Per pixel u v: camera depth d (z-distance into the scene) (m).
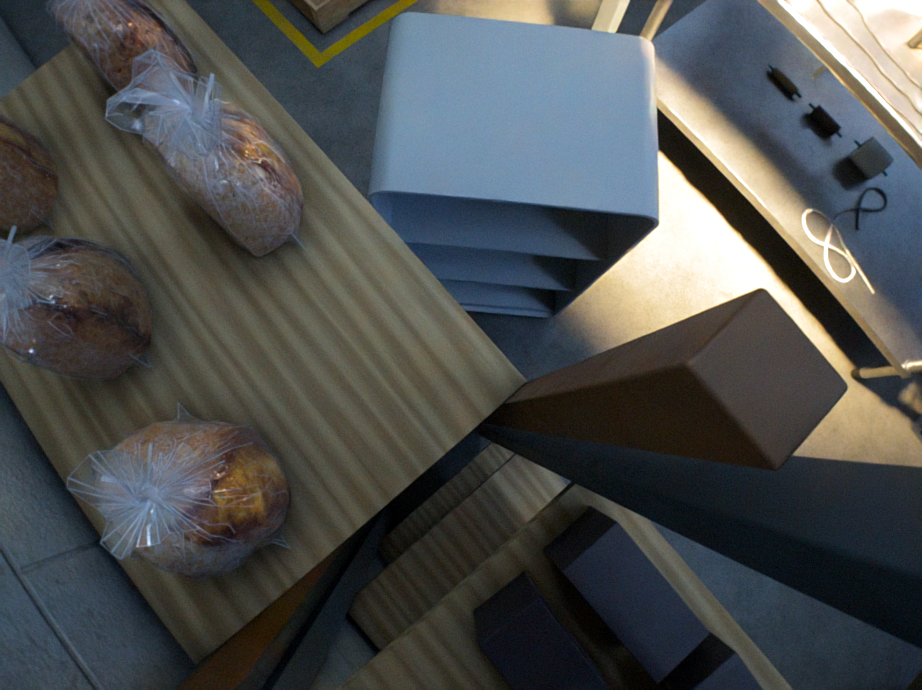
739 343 0.128
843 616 1.515
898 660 1.489
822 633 1.506
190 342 0.506
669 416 0.160
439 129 0.814
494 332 1.652
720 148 1.508
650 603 0.400
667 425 0.167
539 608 0.398
